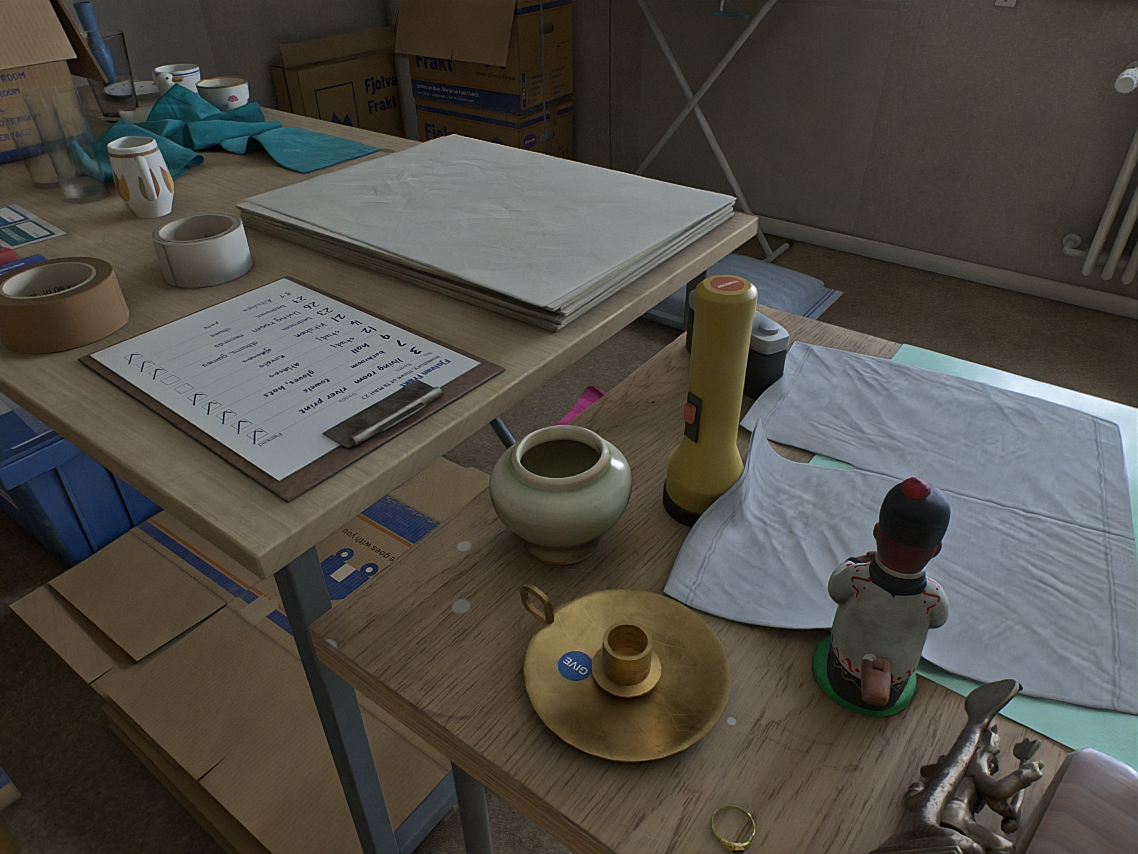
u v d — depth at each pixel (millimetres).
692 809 410
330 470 579
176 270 838
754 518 588
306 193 1012
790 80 2643
